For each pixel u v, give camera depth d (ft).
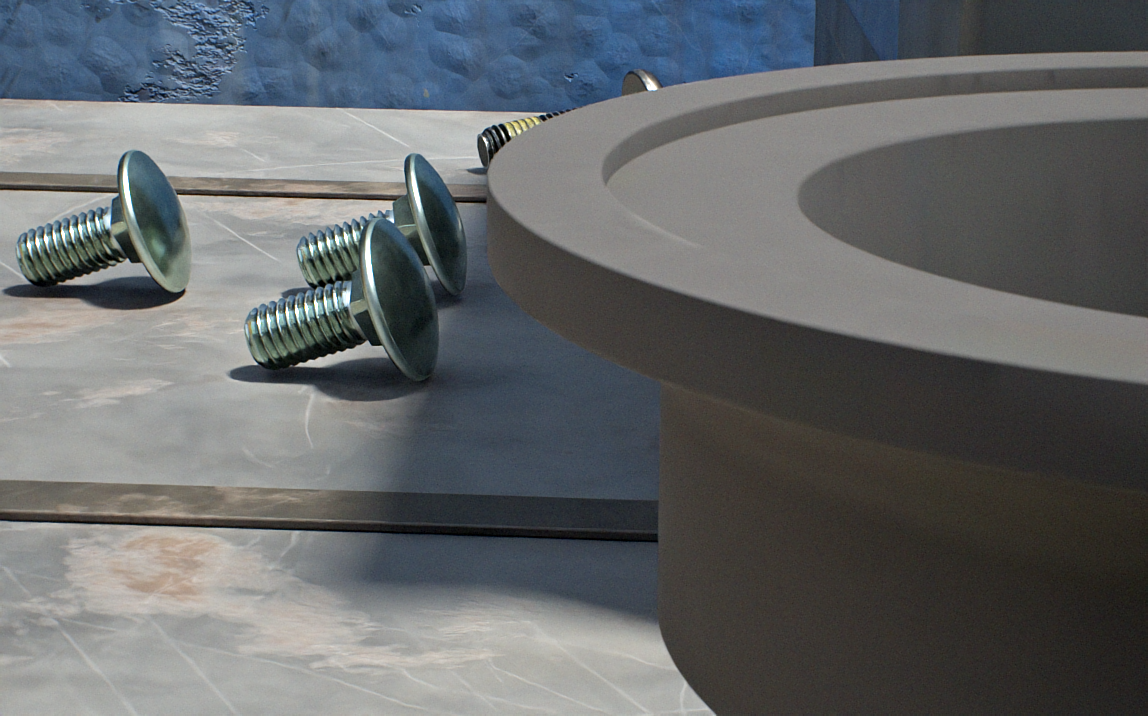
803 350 0.409
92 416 1.141
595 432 1.123
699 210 0.529
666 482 0.536
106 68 2.008
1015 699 0.440
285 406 1.159
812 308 0.417
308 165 1.743
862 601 0.460
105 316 1.321
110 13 1.997
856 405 0.403
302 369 1.222
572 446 1.101
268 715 0.812
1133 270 0.661
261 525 0.989
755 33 1.959
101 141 1.823
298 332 1.188
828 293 0.428
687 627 0.522
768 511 0.480
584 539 0.981
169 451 1.089
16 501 1.006
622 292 0.443
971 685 0.445
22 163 1.736
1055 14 0.777
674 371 0.433
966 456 0.393
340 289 1.188
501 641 0.875
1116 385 0.377
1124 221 0.657
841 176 0.594
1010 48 0.780
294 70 1.996
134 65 2.005
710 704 0.511
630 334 0.443
